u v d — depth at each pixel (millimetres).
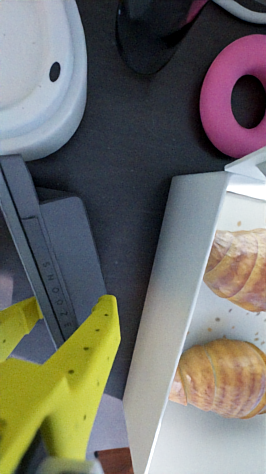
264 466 180
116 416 218
